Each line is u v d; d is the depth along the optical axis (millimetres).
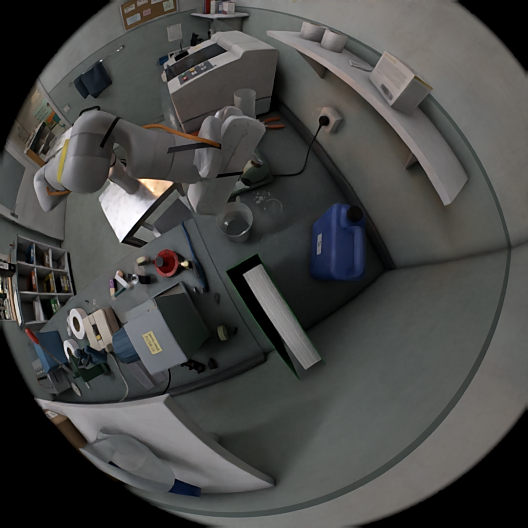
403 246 591
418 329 274
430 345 210
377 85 244
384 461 61
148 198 689
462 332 172
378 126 440
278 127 793
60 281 832
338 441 130
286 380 359
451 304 255
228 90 558
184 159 193
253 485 61
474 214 278
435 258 461
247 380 426
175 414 88
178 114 536
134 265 550
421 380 157
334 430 156
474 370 93
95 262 1192
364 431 129
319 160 799
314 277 622
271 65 512
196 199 274
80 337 349
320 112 624
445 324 224
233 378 466
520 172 105
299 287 651
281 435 179
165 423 80
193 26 674
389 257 681
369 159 554
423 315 301
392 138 421
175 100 463
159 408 84
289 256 670
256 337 583
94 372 299
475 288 223
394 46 200
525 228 127
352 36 261
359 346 356
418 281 451
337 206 515
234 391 381
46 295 519
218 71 441
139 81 949
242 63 451
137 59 672
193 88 459
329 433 153
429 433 64
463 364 119
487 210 235
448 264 394
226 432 209
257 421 233
